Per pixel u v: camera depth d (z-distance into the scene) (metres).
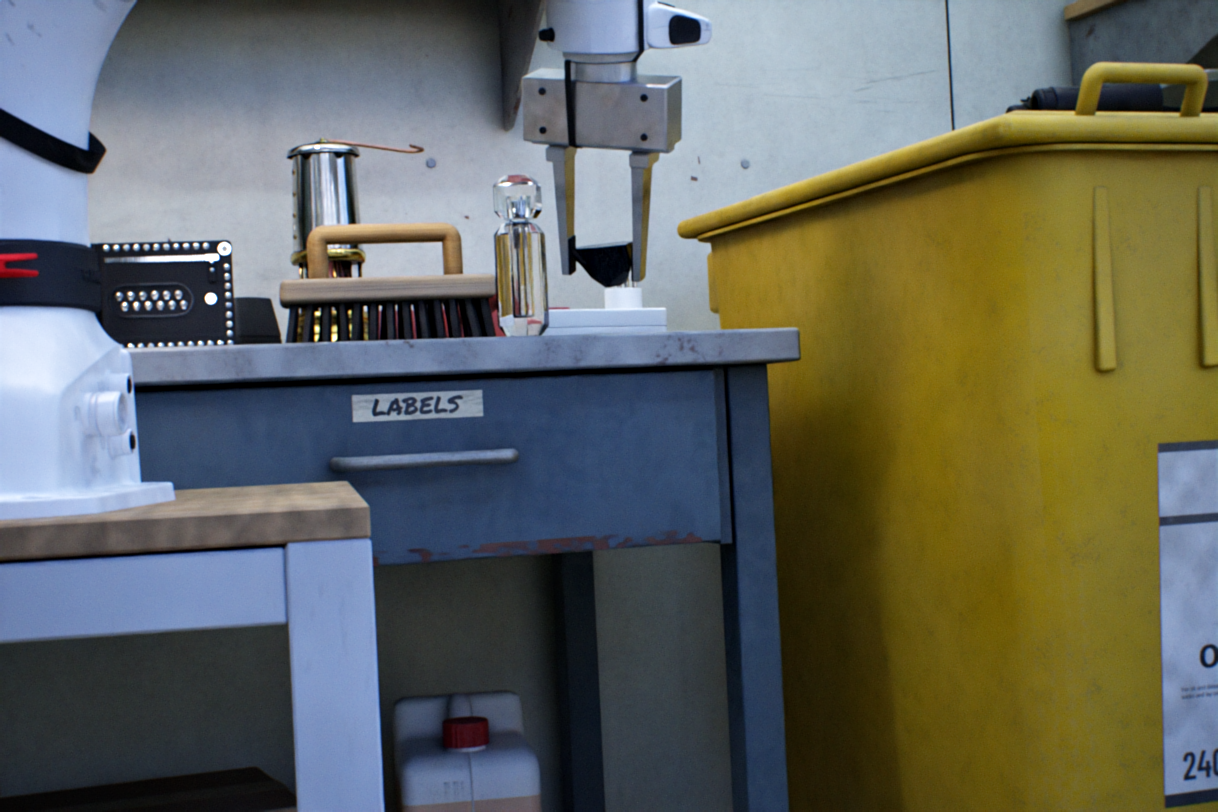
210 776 1.907
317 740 0.801
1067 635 1.434
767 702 1.597
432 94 2.118
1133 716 1.449
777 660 1.602
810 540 1.811
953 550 1.542
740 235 1.902
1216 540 1.472
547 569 2.149
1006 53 2.384
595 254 1.485
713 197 2.236
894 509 1.636
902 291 1.583
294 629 0.800
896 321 1.599
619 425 1.538
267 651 2.035
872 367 1.650
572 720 2.079
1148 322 1.444
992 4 2.379
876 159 1.570
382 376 1.461
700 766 2.209
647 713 2.187
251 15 2.049
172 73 2.017
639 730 2.183
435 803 1.720
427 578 2.099
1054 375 1.422
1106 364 1.422
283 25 2.061
